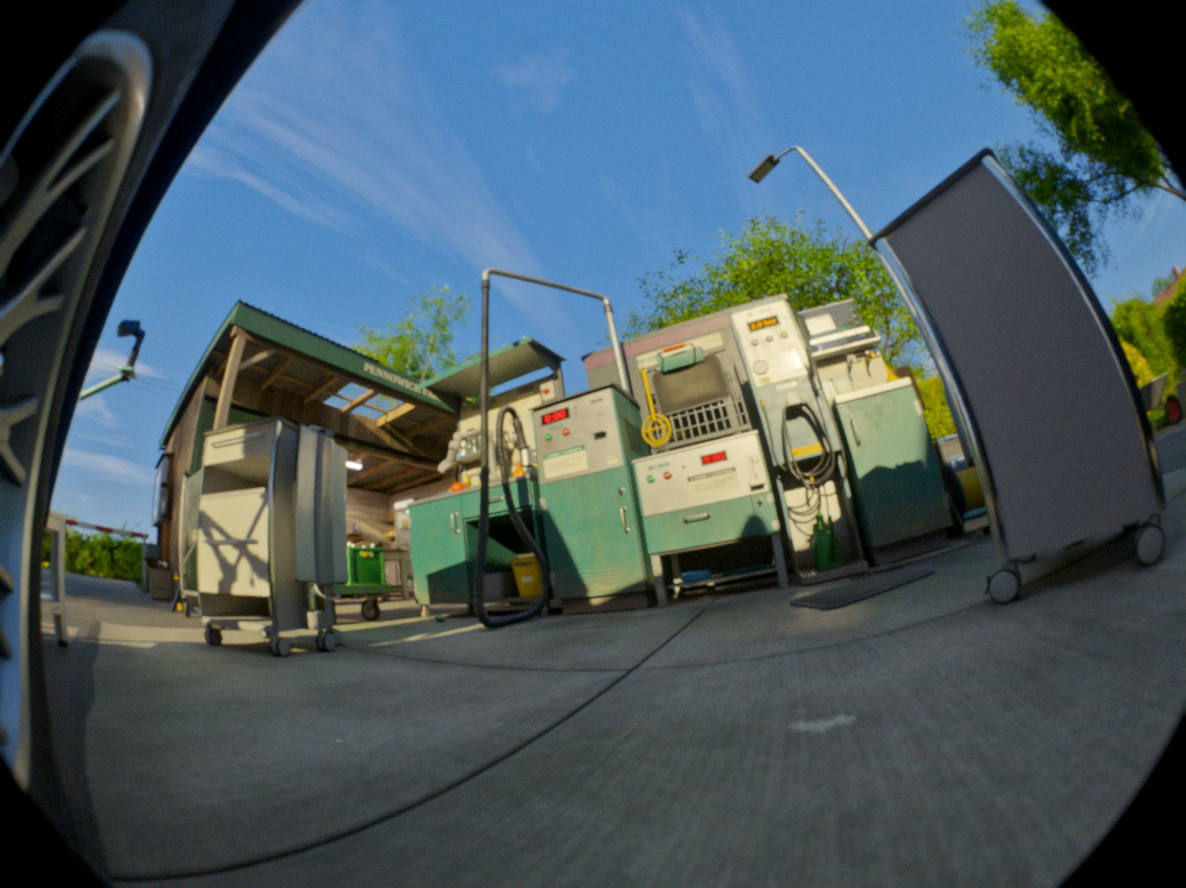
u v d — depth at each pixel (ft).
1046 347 1.251
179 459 10.732
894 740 0.835
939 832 0.331
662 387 8.543
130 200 0.549
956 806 0.380
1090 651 0.508
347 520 24.749
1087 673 0.430
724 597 6.220
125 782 0.364
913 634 1.778
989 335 1.627
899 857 0.328
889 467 5.196
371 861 0.556
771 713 1.430
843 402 5.726
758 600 5.086
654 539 6.693
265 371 12.126
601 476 7.375
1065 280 1.010
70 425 0.811
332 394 14.895
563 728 1.691
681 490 6.673
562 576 7.282
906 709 0.998
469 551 8.429
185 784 0.578
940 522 4.620
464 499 8.608
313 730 1.476
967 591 2.100
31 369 0.423
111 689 1.007
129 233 0.775
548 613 7.335
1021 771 0.326
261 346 9.816
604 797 0.990
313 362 11.519
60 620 1.234
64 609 1.344
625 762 1.245
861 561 5.203
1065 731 0.313
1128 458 0.746
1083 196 9.499
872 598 3.154
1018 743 0.433
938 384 16.870
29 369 0.413
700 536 6.364
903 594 2.858
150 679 1.479
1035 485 1.383
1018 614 1.236
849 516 5.898
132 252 0.830
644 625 4.787
